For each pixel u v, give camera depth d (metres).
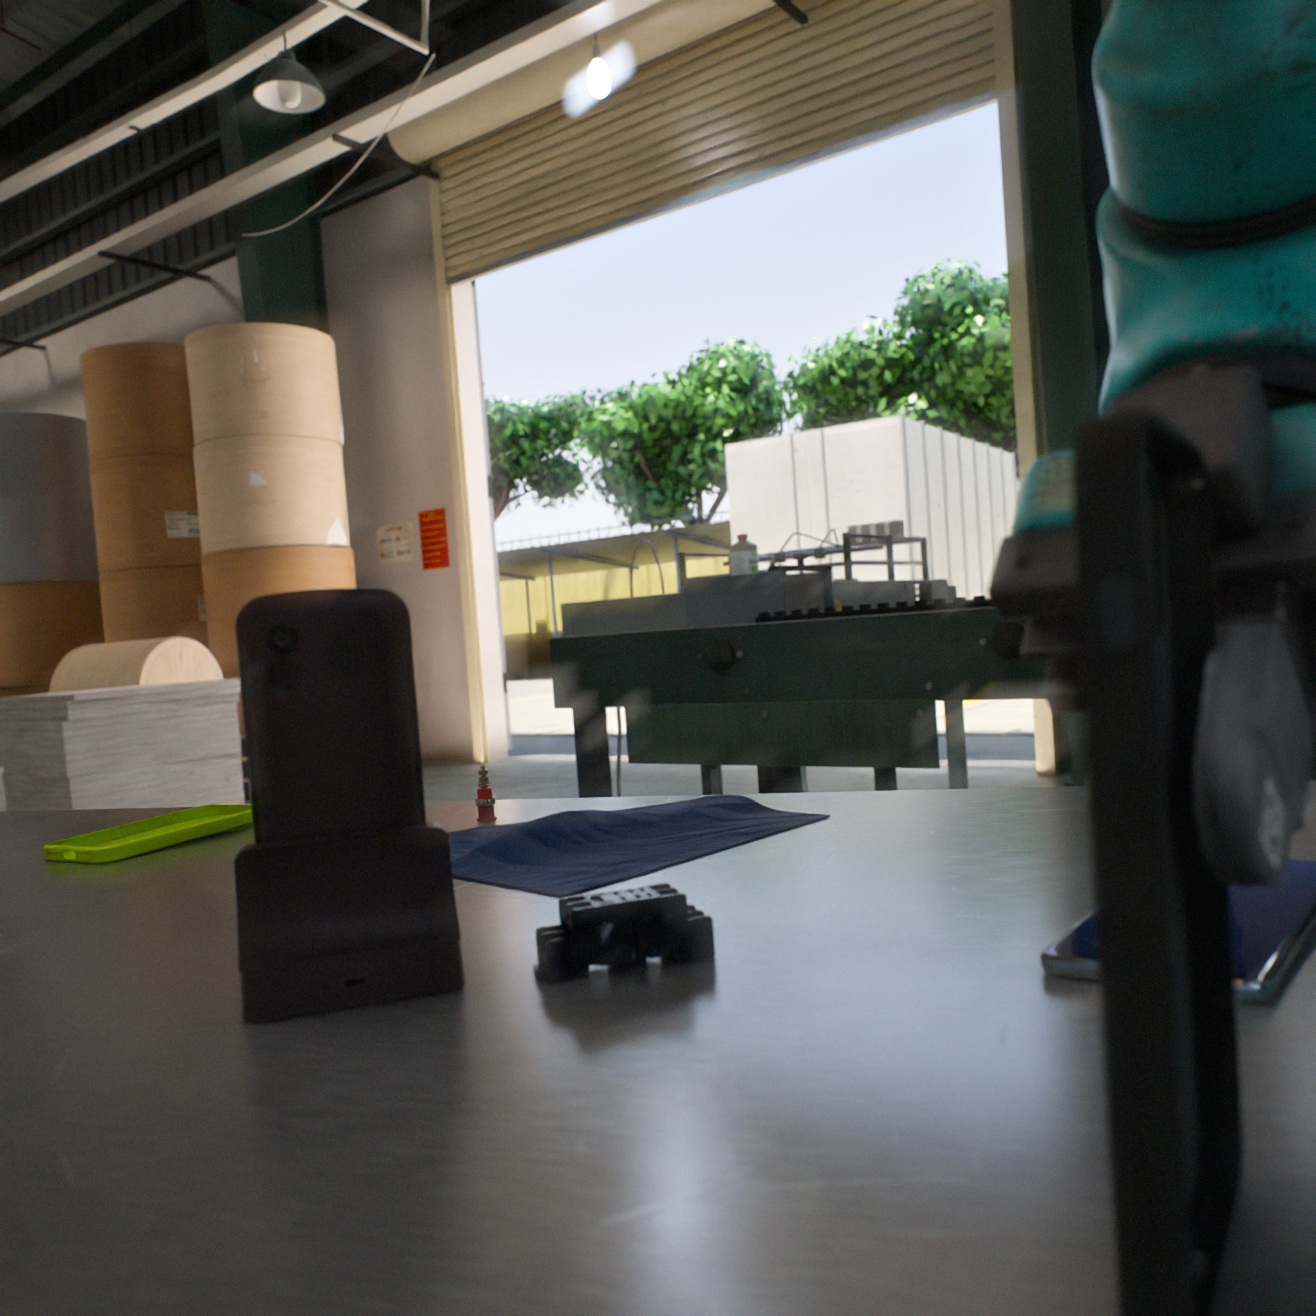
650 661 2.513
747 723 2.368
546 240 7.515
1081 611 0.182
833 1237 0.239
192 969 0.481
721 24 6.467
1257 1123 0.275
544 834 0.676
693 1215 0.252
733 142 6.648
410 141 7.799
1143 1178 0.183
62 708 5.001
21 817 1.023
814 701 2.273
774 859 0.614
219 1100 0.336
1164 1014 0.179
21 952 0.531
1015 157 5.667
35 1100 0.347
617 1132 0.296
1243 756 0.223
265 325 7.329
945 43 5.850
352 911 0.419
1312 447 0.253
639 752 2.543
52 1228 0.267
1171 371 0.285
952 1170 0.263
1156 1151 0.181
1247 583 0.246
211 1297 0.233
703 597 2.817
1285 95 0.259
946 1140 0.278
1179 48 0.268
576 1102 0.316
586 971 0.428
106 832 0.831
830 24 6.215
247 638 0.413
